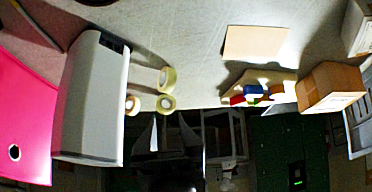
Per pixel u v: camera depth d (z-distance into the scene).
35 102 0.397
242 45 0.367
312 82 0.453
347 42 0.281
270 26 0.317
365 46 0.250
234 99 0.566
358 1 0.194
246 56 0.396
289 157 2.773
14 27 0.255
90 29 0.294
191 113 3.194
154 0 0.267
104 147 0.254
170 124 3.640
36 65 0.384
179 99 0.604
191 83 0.512
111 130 0.273
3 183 2.234
